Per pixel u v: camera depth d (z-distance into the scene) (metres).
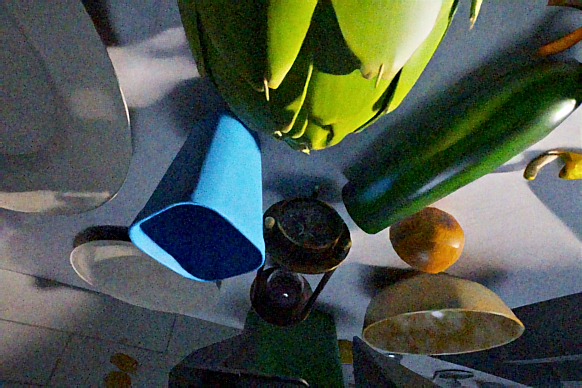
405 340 0.373
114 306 0.479
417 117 0.177
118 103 0.167
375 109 0.095
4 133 0.214
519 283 0.320
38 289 0.443
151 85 0.177
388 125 0.183
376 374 0.133
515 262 0.289
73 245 0.355
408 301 0.272
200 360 0.125
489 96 0.141
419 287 0.276
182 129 0.201
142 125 0.202
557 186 0.210
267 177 0.230
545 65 0.131
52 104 0.189
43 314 0.430
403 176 0.170
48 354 0.410
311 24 0.067
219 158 0.144
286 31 0.067
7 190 0.250
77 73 0.158
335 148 0.201
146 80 0.175
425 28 0.069
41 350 0.409
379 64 0.072
